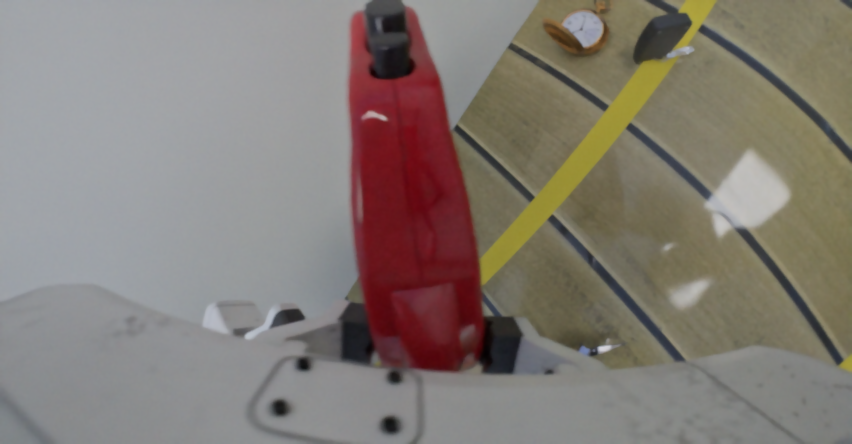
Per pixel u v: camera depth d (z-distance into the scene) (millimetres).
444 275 74
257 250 326
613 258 271
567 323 301
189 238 249
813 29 120
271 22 174
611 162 271
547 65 308
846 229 117
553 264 313
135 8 109
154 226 213
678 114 225
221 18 150
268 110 222
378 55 68
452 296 73
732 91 188
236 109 203
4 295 112
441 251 74
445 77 318
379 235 73
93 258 180
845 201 118
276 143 249
